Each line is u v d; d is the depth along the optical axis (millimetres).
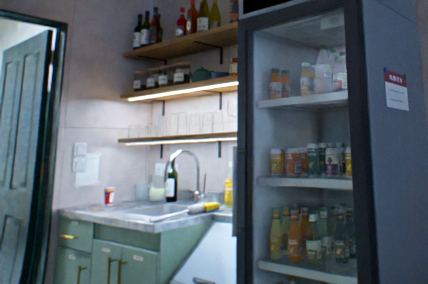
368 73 1451
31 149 2647
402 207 1520
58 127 2581
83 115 2724
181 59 3020
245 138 1667
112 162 2842
